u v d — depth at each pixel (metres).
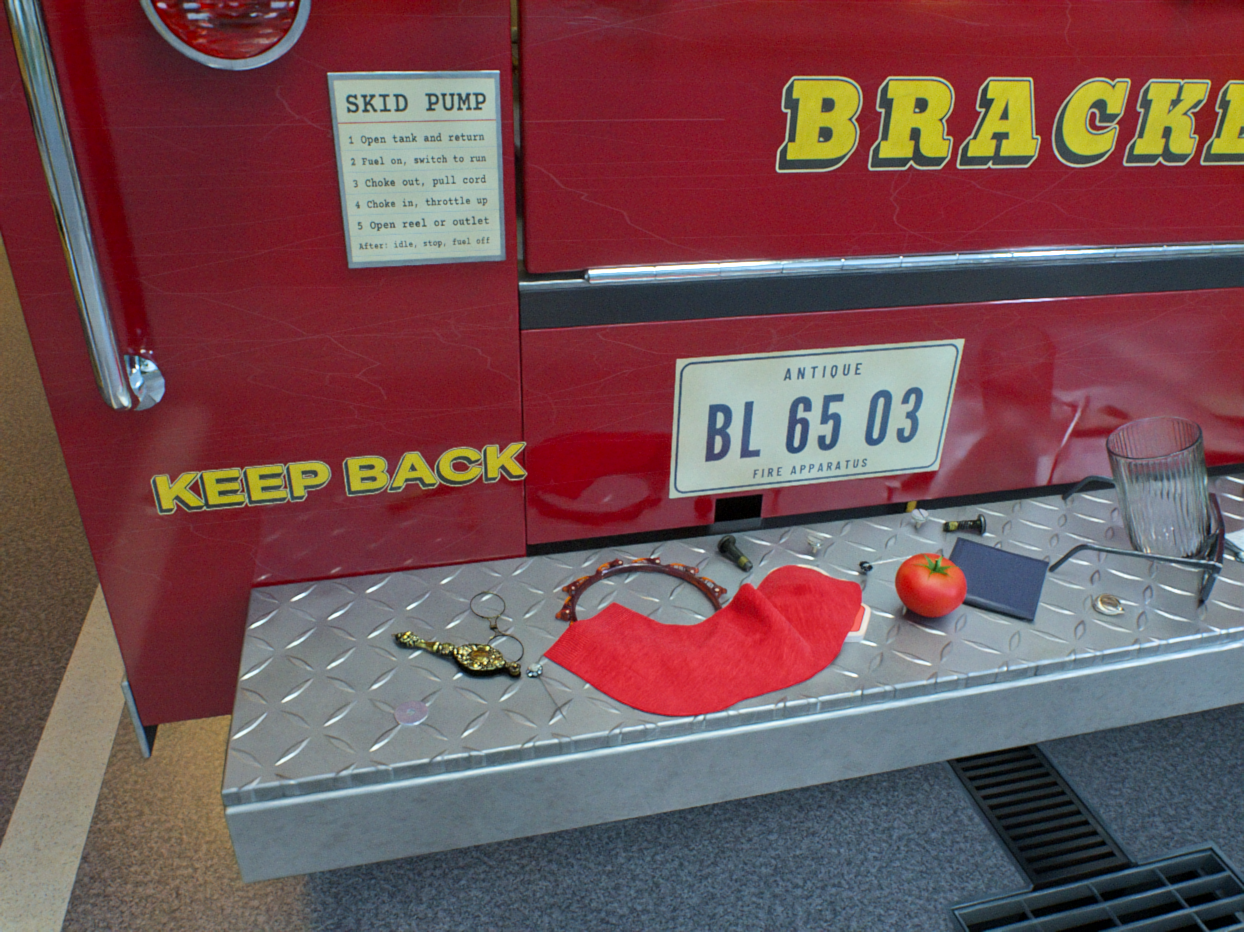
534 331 0.796
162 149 0.664
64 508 1.918
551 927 1.136
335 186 0.704
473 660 0.752
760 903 1.172
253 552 0.830
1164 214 0.888
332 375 0.772
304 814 0.662
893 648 0.792
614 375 0.832
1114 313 0.928
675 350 0.835
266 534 0.825
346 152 0.693
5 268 3.243
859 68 0.755
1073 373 0.952
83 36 0.621
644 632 0.794
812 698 0.738
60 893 1.152
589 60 0.704
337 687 0.735
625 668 0.752
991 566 0.887
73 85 0.633
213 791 1.301
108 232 0.681
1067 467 1.010
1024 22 0.768
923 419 0.934
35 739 1.372
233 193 0.689
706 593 0.850
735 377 0.861
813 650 0.783
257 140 0.677
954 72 0.775
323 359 0.764
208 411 0.762
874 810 1.302
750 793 0.762
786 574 0.850
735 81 0.737
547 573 0.873
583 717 0.714
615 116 0.728
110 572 0.807
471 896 1.170
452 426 0.819
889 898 1.181
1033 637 0.809
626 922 1.145
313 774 0.659
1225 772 1.372
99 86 0.637
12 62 0.618
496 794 0.696
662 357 0.835
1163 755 1.400
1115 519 0.979
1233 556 0.923
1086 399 0.972
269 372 0.758
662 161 0.753
